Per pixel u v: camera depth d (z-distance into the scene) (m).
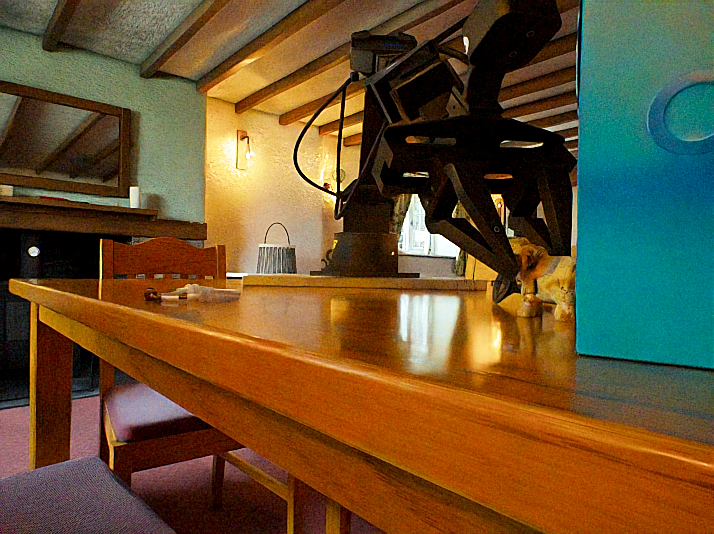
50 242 3.514
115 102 3.268
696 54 0.135
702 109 0.134
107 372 1.272
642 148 0.143
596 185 0.151
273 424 0.232
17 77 2.903
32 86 2.953
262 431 0.240
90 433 2.159
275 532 1.377
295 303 0.364
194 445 1.017
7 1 2.588
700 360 0.134
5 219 2.868
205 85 3.513
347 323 0.233
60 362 0.838
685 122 0.137
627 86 0.146
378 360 0.137
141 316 0.276
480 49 0.302
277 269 4.141
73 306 0.422
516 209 0.348
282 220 4.445
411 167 0.344
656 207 0.141
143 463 0.956
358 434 0.130
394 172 0.328
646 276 0.142
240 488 1.649
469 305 0.382
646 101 0.143
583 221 0.153
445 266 6.287
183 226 3.580
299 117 4.197
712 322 0.132
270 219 4.361
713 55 0.133
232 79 3.590
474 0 2.487
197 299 0.387
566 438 0.087
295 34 2.880
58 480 0.670
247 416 0.252
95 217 3.187
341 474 0.192
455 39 2.883
